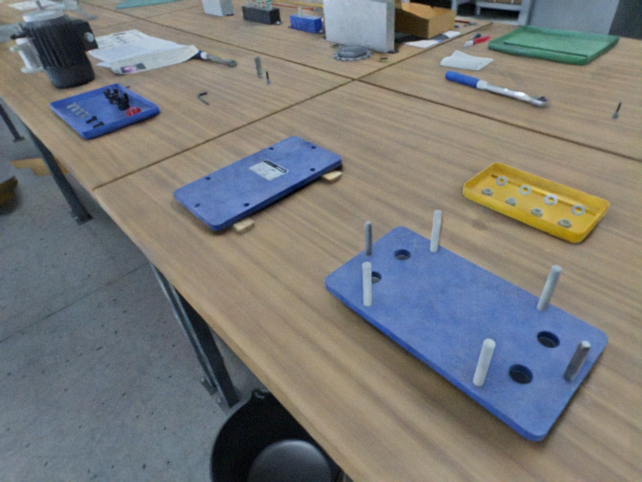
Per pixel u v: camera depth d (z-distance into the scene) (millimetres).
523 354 427
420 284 513
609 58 1173
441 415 425
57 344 1618
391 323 471
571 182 724
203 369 1356
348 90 1135
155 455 1260
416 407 434
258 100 1128
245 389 1409
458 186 741
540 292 540
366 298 485
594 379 442
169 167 876
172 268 630
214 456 1037
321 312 543
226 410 1349
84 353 1575
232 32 1738
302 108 1063
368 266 454
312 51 1441
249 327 532
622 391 430
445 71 1193
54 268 1973
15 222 2300
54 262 2007
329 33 1509
